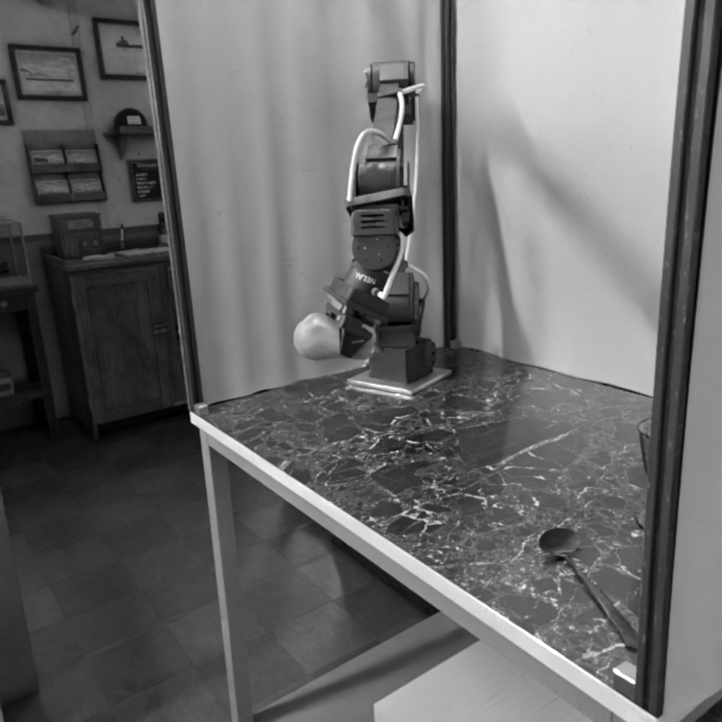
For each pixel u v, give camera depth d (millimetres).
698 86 419
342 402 1257
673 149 439
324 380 1388
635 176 1169
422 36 1403
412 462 997
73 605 2234
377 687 1512
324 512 909
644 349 1215
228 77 1185
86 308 3406
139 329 3584
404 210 919
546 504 863
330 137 1323
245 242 1265
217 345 1271
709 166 435
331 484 941
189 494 2939
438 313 1570
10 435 3705
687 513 492
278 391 1334
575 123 1228
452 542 788
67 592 2305
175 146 1149
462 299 1558
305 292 1356
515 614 662
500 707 1169
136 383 3631
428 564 748
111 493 2985
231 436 1124
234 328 1279
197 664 1943
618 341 1258
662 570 506
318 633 2042
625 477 925
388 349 1319
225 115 1192
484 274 1495
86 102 3684
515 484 918
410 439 1079
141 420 3749
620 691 563
